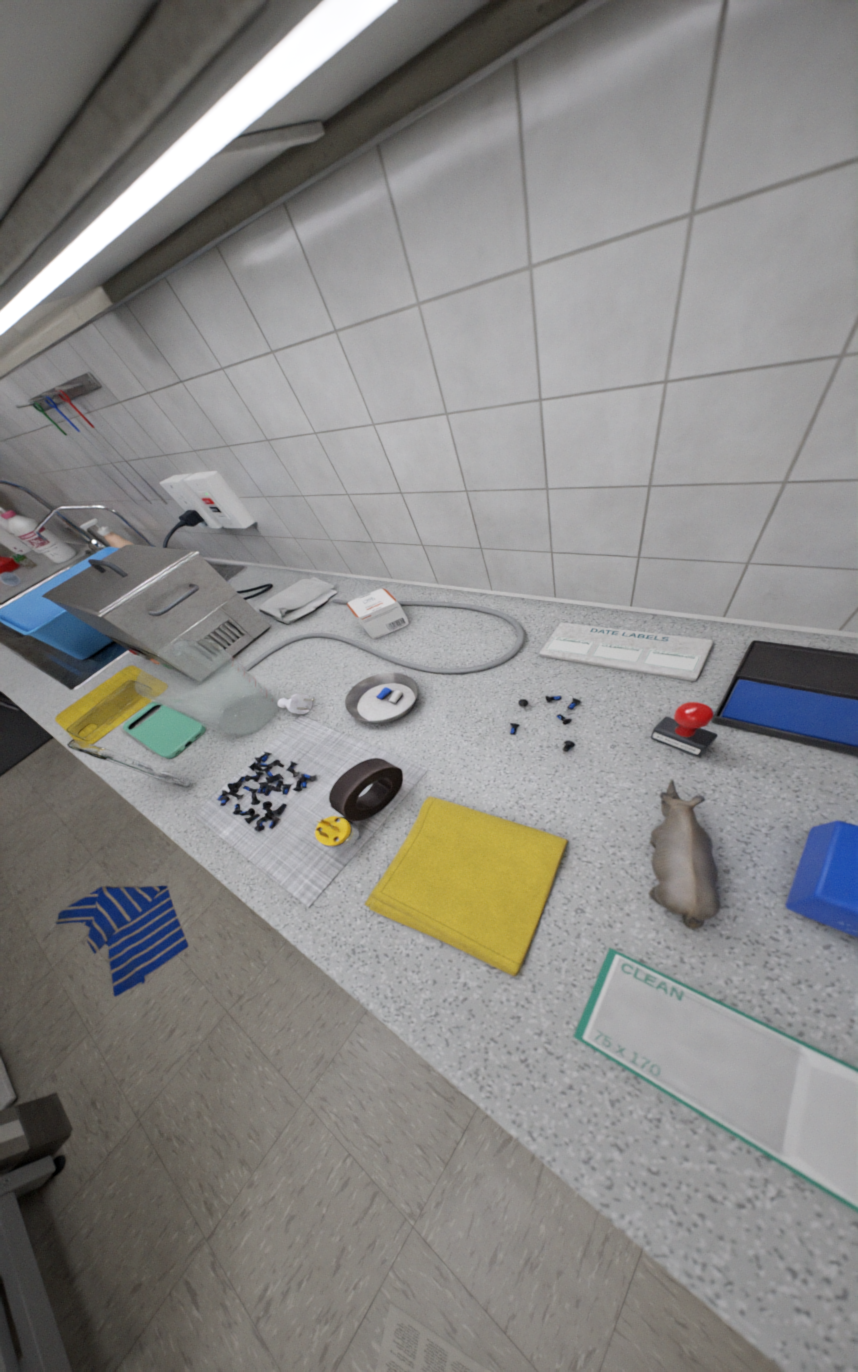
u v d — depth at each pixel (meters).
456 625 0.635
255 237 0.376
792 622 0.460
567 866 0.366
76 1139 1.022
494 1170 0.802
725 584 0.458
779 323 0.273
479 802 0.430
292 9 0.127
